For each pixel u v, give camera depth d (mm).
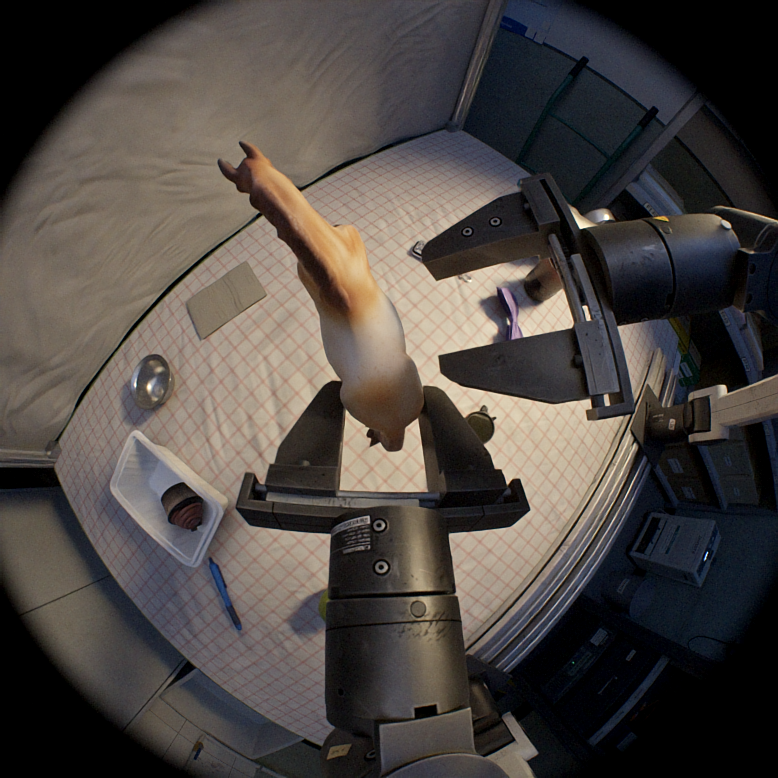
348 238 133
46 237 143
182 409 372
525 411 433
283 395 396
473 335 448
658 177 534
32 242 127
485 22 243
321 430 154
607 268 96
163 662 460
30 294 159
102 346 339
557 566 348
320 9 145
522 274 490
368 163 513
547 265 394
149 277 355
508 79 709
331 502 124
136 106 126
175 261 380
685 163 459
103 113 99
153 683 357
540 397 120
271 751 488
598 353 103
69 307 237
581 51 387
